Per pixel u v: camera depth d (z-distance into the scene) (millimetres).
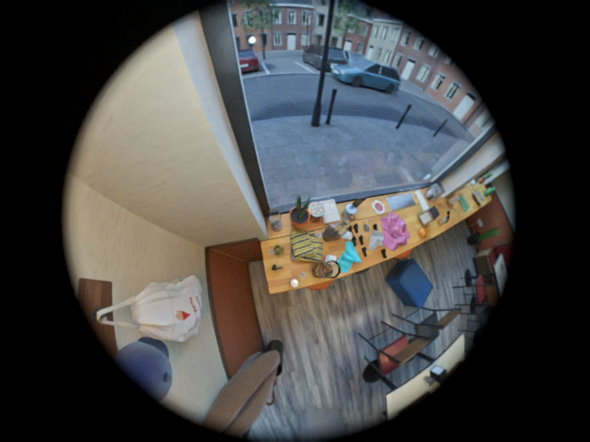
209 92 177
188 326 320
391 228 881
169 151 198
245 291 1321
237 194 387
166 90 109
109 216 216
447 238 1797
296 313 1469
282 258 837
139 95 93
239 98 269
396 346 876
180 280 408
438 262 1632
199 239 646
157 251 395
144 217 348
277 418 788
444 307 1305
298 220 842
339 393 962
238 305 1033
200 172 274
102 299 135
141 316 206
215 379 382
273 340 1310
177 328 281
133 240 294
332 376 1093
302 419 746
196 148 217
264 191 678
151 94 102
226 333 684
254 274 1656
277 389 1022
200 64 128
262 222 783
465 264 1552
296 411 851
